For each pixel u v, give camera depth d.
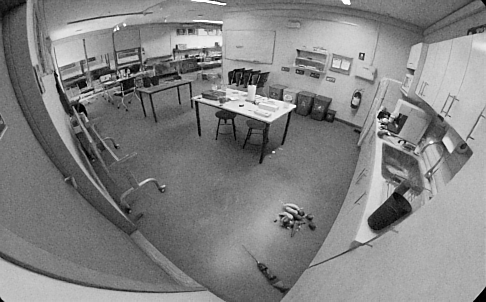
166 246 1.282
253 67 4.078
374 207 0.766
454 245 0.123
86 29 3.003
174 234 1.401
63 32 2.294
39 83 0.503
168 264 1.131
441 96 0.672
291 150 2.571
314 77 3.340
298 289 0.782
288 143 2.724
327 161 2.371
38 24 0.475
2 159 0.170
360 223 0.699
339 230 1.083
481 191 0.119
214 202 1.759
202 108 3.761
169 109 3.714
